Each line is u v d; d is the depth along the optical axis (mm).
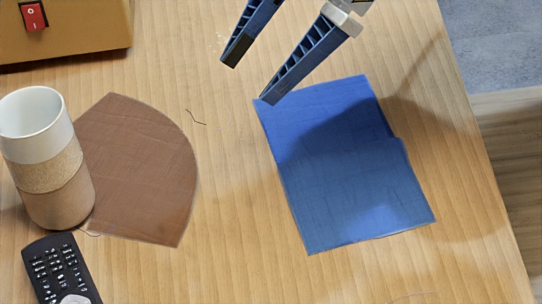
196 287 980
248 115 1142
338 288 960
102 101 1185
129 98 1184
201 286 980
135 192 1076
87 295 957
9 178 1114
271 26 1250
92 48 1217
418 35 1207
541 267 1164
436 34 1204
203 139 1123
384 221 1009
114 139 1137
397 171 1054
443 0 2588
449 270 960
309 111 1134
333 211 1026
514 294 933
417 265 968
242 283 977
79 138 1145
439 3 2581
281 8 1274
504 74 2368
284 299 958
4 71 1247
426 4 1246
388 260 976
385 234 998
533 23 2485
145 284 989
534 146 1298
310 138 1103
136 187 1081
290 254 995
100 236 1040
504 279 946
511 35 2463
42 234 1051
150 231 1035
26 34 1198
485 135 1321
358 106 1130
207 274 989
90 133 1149
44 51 1215
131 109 1170
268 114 1138
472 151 1065
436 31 1208
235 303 961
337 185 1050
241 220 1033
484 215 1002
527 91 1370
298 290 963
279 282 973
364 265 975
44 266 988
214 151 1108
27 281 1009
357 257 983
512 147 1301
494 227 990
